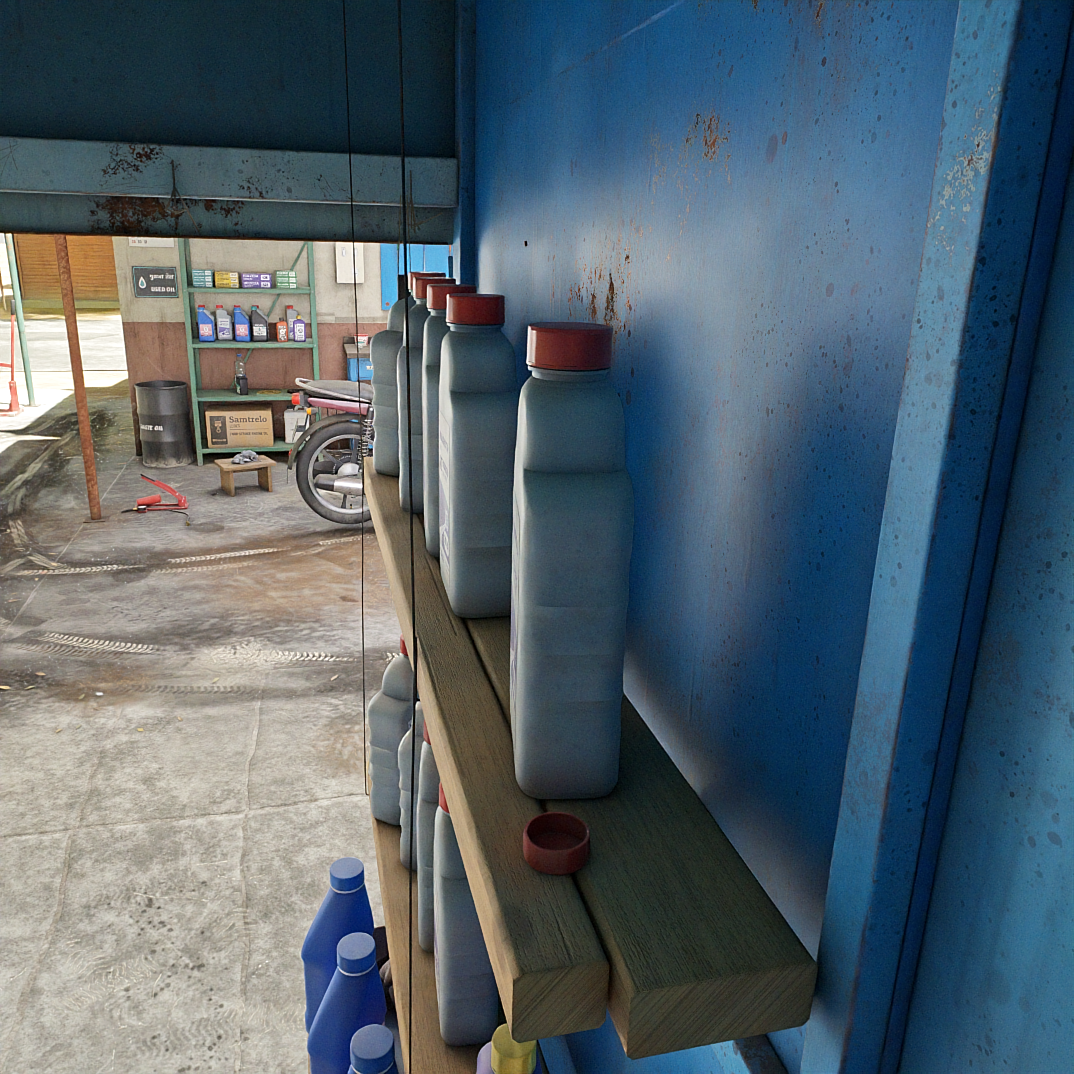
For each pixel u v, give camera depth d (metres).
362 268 6.982
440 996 0.918
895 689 0.347
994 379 0.309
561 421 0.477
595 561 0.466
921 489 0.326
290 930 2.404
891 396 0.372
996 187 0.287
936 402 0.316
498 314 0.739
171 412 6.639
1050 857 0.316
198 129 1.145
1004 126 0.282
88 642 3.874
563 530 0.458
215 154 1.132
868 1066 0.401
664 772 0.541
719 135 0.510
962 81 0.296
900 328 0.365
